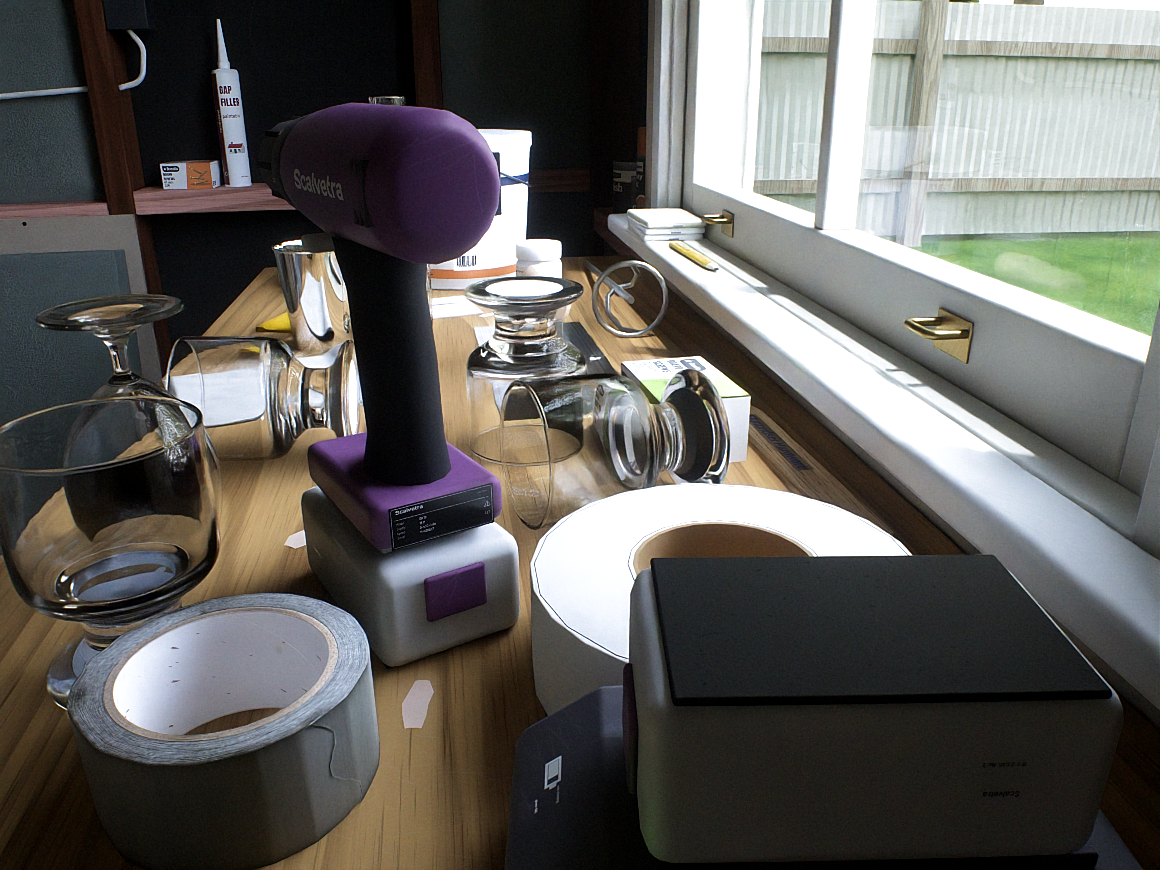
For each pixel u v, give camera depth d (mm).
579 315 1014
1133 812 319
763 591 246
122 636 344
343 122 354
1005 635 225
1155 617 316
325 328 875
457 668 405
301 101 1770
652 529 417
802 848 216
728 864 230
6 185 1701
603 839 239
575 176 1811
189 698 361
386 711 377
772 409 722
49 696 385
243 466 620
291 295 863
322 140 359
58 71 1644
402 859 304
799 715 204
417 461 400
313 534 456
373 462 407
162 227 1818
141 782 282
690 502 443
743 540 421
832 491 568
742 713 204
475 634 419
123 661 328
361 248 374
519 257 1092
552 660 356
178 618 356
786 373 633
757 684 208
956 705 204
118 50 1658
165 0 1671
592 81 1710
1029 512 395
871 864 224
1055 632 226
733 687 207
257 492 580
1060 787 209
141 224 1750
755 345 695
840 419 548
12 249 1698
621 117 1732
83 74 1658
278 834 299
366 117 343
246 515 549
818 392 579
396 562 394
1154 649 303
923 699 203
